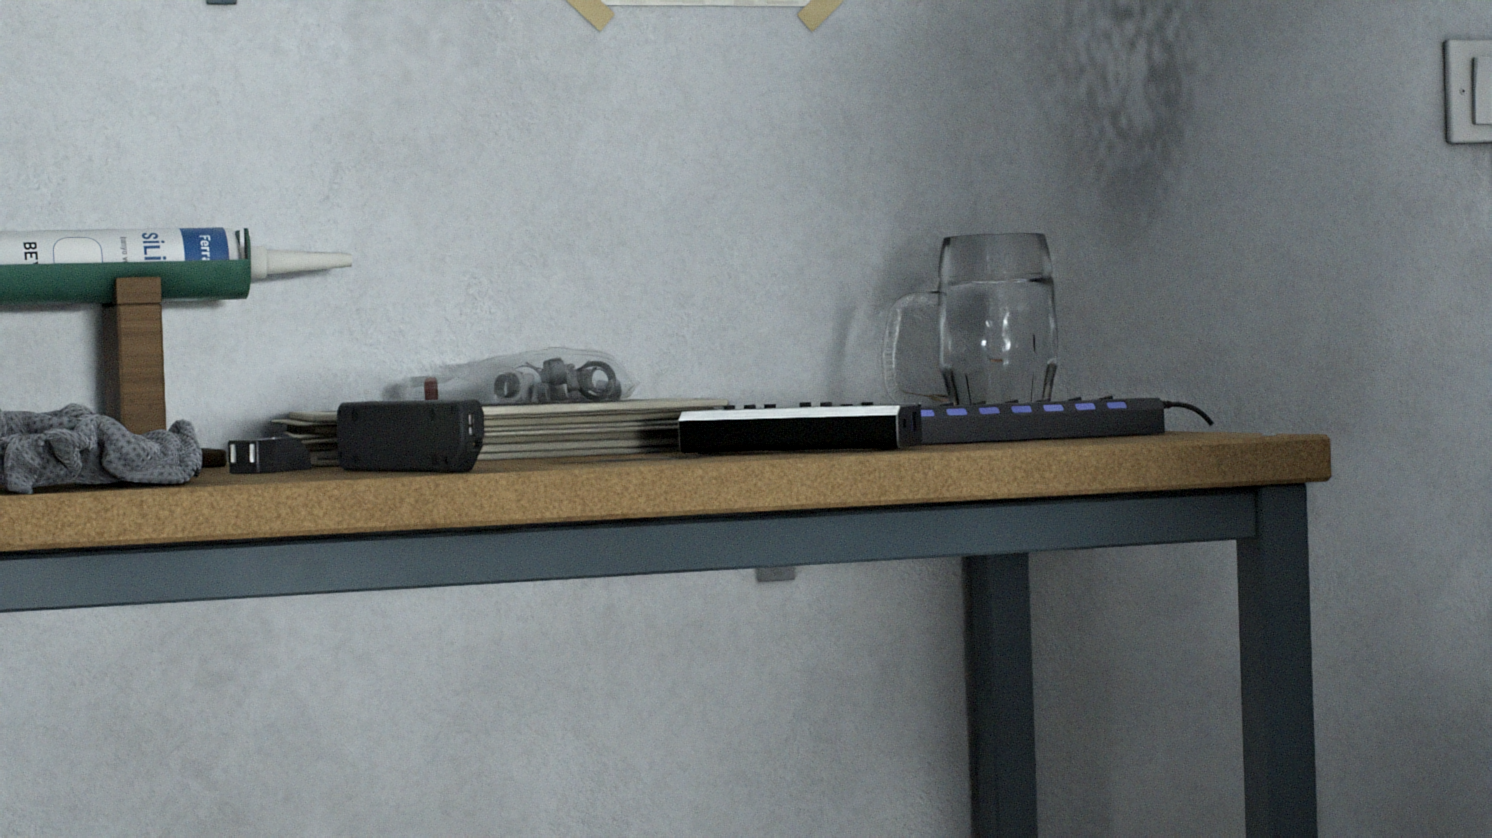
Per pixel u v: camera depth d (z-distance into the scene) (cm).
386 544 176.5
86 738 218.6
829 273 237.3
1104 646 245.2
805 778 236.8
